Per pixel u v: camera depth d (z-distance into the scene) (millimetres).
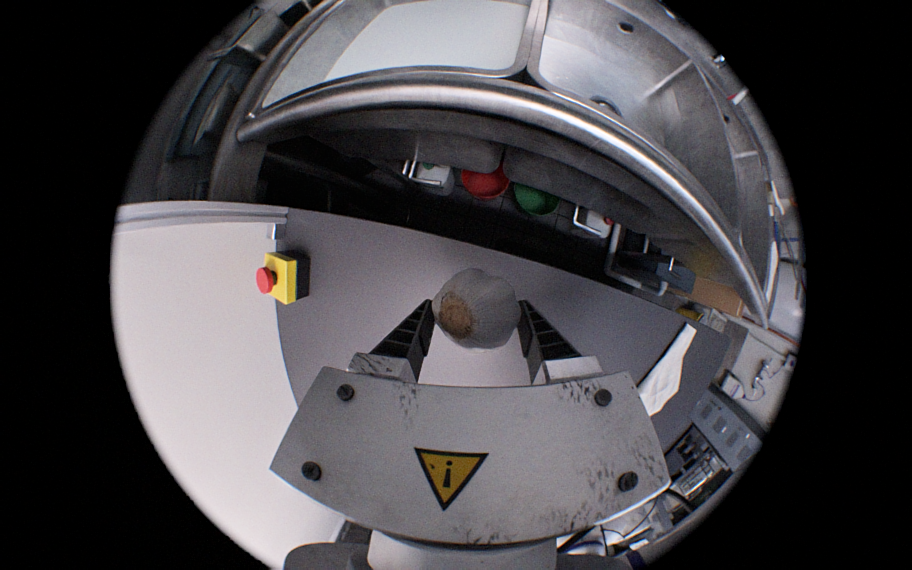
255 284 235
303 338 297
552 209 834
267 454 197
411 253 243
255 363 236
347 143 322
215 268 143
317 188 499
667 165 92
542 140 155
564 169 254
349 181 616
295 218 254
